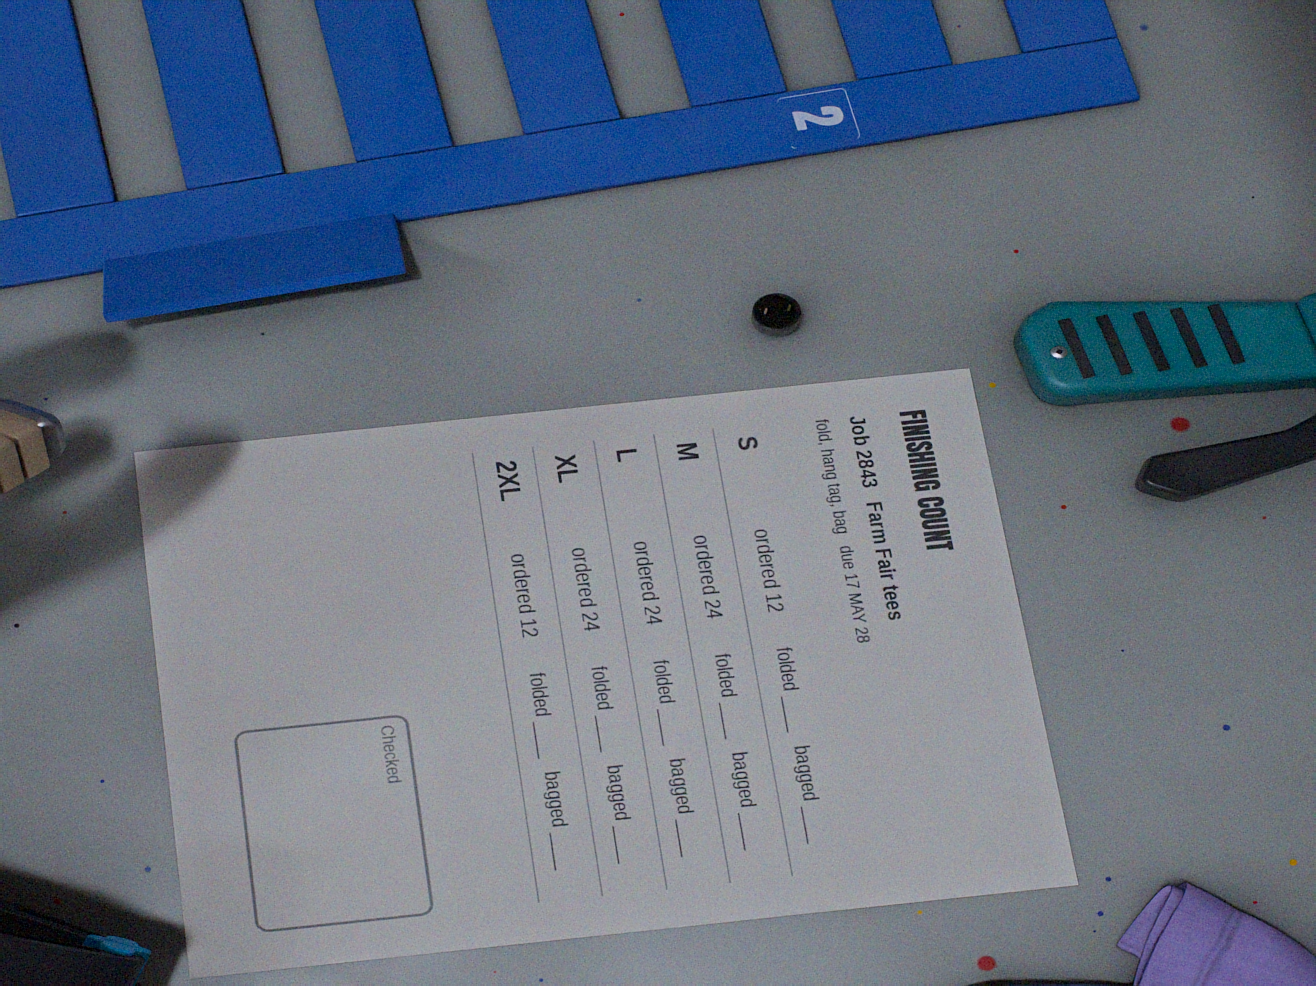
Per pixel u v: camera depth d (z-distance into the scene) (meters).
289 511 0.660
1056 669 0.647
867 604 0.652
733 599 0.652
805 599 0.652
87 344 0.675
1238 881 0.631
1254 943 0.613
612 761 0.640
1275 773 0.639
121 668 0.649
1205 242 0.681
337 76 0.693
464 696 0.645
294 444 0.666
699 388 0.670
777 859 0.633
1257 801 0.636
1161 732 0.642
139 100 0.696
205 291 0.657
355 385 0.671
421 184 0.684
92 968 0.573
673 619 0.651
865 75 0.692
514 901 0.630
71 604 0.654
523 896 0.630
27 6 0.700
